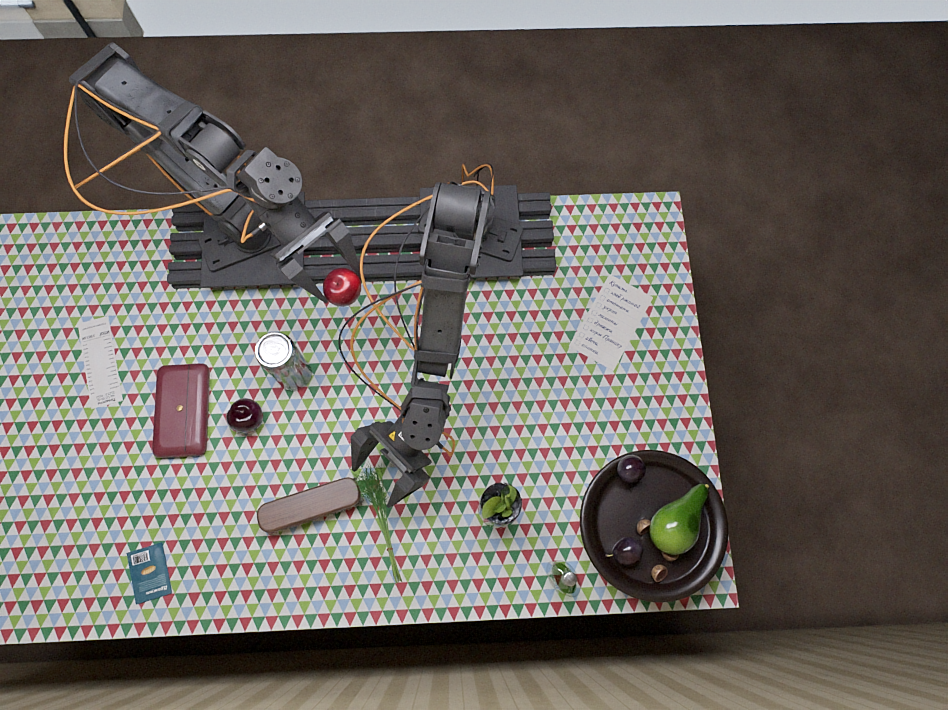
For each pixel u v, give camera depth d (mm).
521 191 2301
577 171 2325
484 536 1297
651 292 1434
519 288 1432
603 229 1471
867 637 1702
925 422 2112
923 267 2251
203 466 1323
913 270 2248
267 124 2353
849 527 2024
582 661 1496
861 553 2005
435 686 1263
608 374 1385
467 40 2458
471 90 2403
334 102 2381
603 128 2371
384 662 1604
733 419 2105
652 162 2339
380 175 2308
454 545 1291
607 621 1943
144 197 2272
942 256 2263
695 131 2374
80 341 1385
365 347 1392
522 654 1645
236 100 2377
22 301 1406
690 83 2426
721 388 2131
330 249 1420
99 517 1294
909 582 1985
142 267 1430
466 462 1333
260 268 1384
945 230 2288
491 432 1350
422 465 1194
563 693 1149
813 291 2222
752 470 2064
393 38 2456
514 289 1431
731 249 2257
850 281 2234
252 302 1414
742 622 1949
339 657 1725
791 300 2212
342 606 1259
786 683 1158
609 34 2475
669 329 1413
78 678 1545
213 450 1331
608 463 1271
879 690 1072
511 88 2408
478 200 1013
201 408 1328
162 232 1452
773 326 2188
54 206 2258
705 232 2272
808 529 2021
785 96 2418
